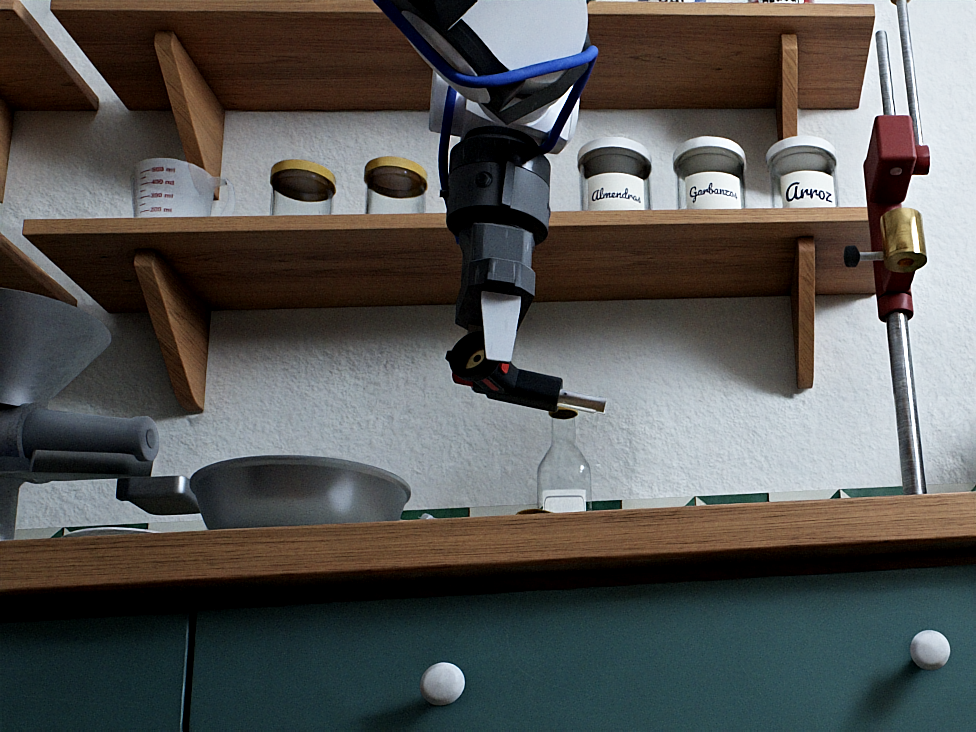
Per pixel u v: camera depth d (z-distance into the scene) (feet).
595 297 5.463
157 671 3.058
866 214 5.026
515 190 3.343
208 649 3.089
